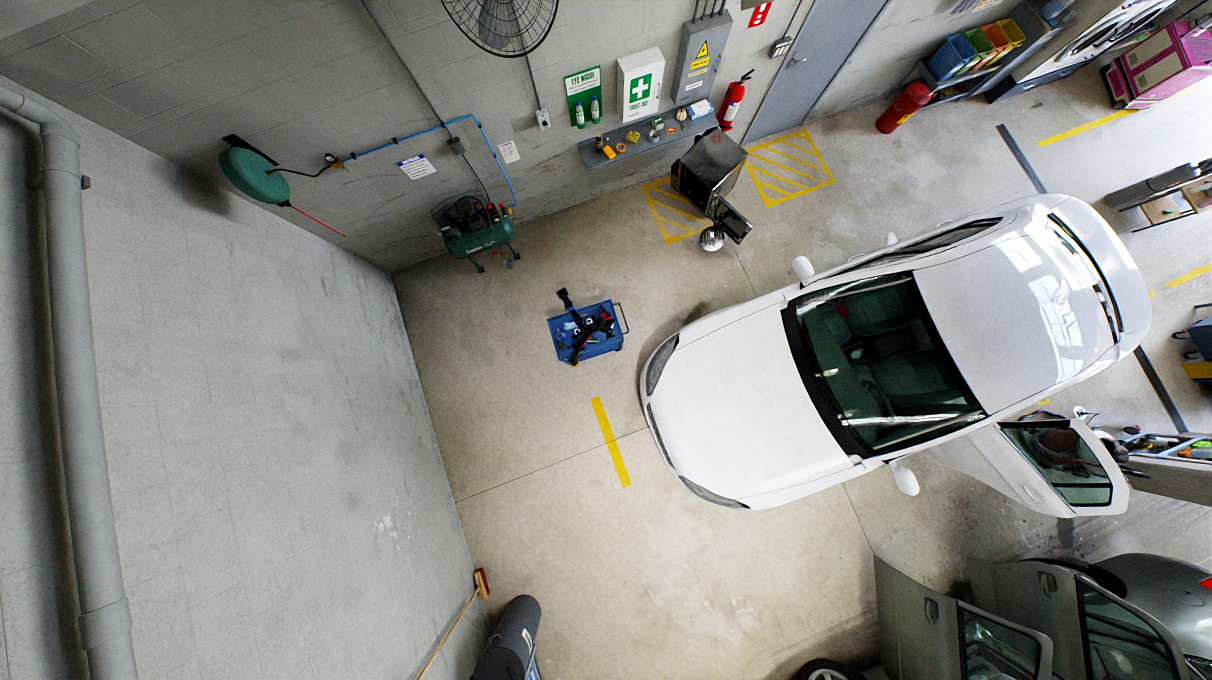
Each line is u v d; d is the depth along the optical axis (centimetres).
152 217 157.7
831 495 313.4
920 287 202.9
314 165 210.2
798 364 239.1
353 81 173.8
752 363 239.9
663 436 253.3
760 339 242.1
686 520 312.7
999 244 200.7
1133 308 229.2
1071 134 370.2
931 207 358.4
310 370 216.5
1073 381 187.7
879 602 267.6
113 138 152.1
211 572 132.9
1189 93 377.3
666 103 272.2
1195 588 219.8
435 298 352.7
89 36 121.7
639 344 340.5
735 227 323.3
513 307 349.4
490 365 340.1
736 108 286.1
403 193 260.5
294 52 152.6
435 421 332.1
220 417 156.9
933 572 300.4
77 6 113.7
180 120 159.6
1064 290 193.6
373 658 185.1
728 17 209.8
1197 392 320.4
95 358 122.4
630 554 308.9
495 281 354.4
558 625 300.4
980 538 304.1
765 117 339.6
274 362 194.1
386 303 330.9
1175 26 321.1
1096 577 256.7
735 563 305.7
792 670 290.3
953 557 302.1
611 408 330.8
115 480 116.4
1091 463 268.1
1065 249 205.1
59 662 91.3
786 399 232.7
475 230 296.8
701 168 292.0
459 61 184.3
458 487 321.5
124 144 155.9
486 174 274.4
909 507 310.1
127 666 93.7
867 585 300.1
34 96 128.5
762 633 295.8
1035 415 317.1
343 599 181.7
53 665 90.1
